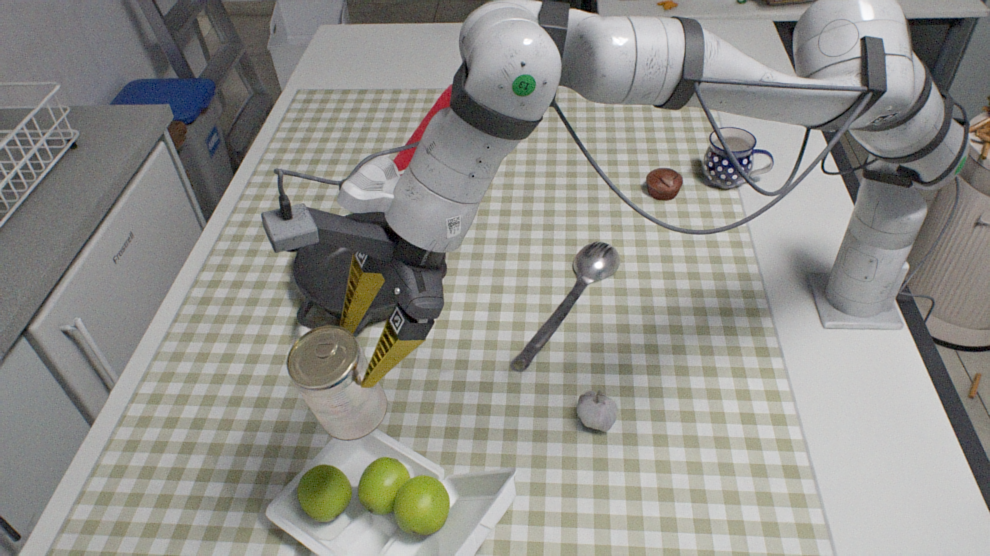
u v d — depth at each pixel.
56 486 1.249
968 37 2.280
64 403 1.268
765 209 0.614
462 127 0.571
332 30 2.036
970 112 2.440
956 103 0.837
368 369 0.714
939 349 2.122
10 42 1.928
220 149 2.506
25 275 1.177
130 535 0.959
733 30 1.919
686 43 0.575
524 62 0.529
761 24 1.936
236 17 4.040
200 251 1.372
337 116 1.699
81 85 2.218
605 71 0.568
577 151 1.549
